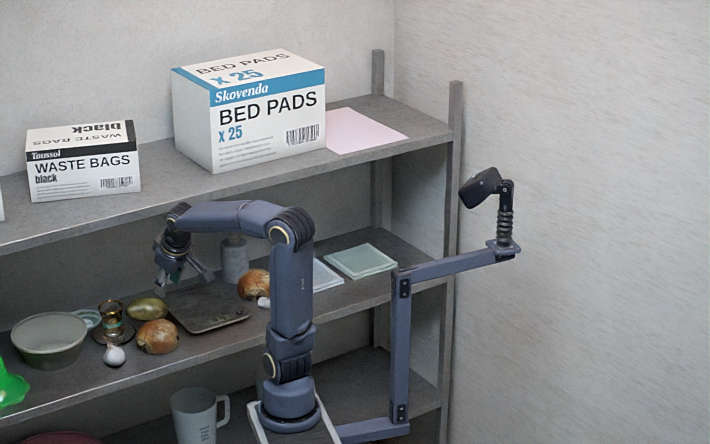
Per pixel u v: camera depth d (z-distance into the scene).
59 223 2.197
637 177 2.315
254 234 2.018
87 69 2.459
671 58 2.149
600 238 2.459
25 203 2.288
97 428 2.841
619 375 2.514
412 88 2.926
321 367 3.189
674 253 2.276
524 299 2.747
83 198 2.313
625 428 2.539
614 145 2.349
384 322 3.313
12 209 2.259
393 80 2.991
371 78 2.945
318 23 2.781
